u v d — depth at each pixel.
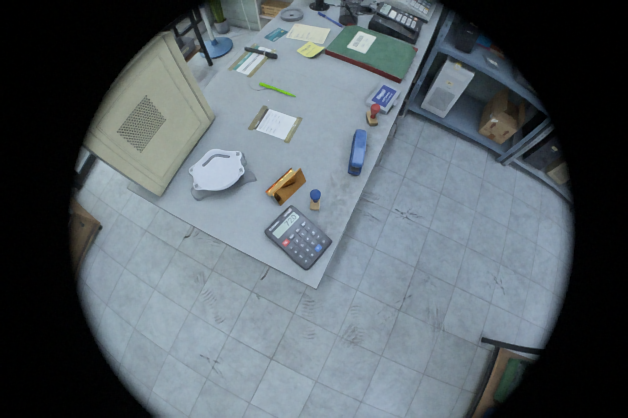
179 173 0.595
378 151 0.630
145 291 1.345
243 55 0.725
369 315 1.358
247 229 0.558
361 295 1.388
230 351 1.276
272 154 0.617
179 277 1.380
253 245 0.548
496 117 1.429
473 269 1.451
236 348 1.282
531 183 1.656
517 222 1.556
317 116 0.657
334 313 1.355
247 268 1.411
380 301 1.382
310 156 0.619
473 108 1.685
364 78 0.706
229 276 1.394
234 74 0.698
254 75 0.698
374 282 1.412
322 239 0.544
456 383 1.253
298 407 1.204
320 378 1.253
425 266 1.448
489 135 1.581
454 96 1.417
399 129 1.732
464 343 1.321
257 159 0.612
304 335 1.316
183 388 1.200
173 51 0.403
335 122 0.652
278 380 1.242
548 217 1.580
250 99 0.669
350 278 1.414
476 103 1.703
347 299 1.380
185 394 1.191
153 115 0.443
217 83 0.686
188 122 0.550
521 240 1.518
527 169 1.582
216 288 1.372
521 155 1.584
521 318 1.365
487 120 1.508
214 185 0.577
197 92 0.528
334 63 0.722
